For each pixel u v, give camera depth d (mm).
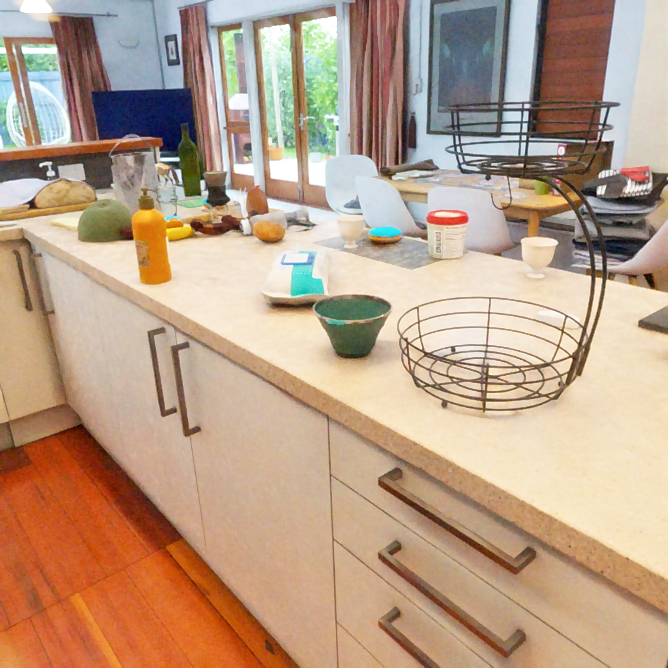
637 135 3231
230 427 1297
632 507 663
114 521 2023
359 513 993
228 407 1277
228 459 1353
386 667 1061
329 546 1102
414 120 5588
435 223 1576
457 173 4173
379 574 996
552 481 710
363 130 5954
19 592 1746
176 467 1645
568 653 719
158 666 1507
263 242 1853
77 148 2833
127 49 8685
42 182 2515
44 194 2378
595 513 656
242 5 7137
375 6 5435
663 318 1139
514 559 703
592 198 2977
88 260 1720
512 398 816
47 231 2103
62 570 1822
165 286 1467
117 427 1999
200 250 1786
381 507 939
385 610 1012
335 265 1591
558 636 724
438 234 1585
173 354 1329
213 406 1337
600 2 4164
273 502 1234
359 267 1567
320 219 2145
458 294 1343
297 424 1071
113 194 2823
